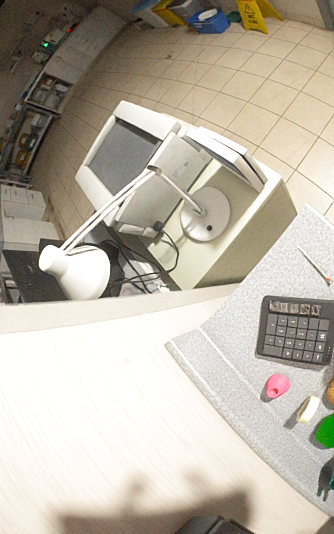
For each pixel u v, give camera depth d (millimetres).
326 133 1007
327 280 326
